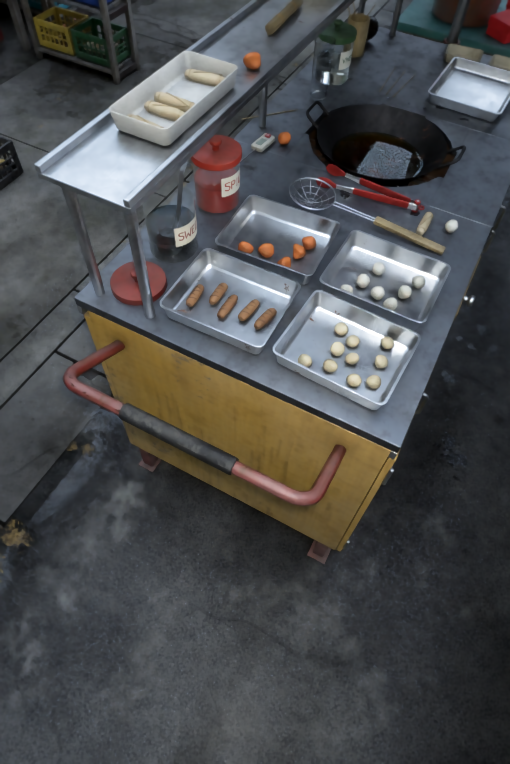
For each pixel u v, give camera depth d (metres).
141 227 2.464
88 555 1.613
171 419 1.355
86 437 1.839
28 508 1.689
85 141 0.919
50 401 1.916
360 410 0.980
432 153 1.498
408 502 1.745
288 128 1.502
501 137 1.514
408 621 1.539
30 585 1.559
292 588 1.579
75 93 3.106
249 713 1.397
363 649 1.493
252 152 1.417
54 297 2.200
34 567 1.588
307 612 1.543
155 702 1.404
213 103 0.985
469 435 1.896
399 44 1.820
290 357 1.038
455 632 1.526
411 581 1.603
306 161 1.416
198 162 1.172
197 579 1.584
